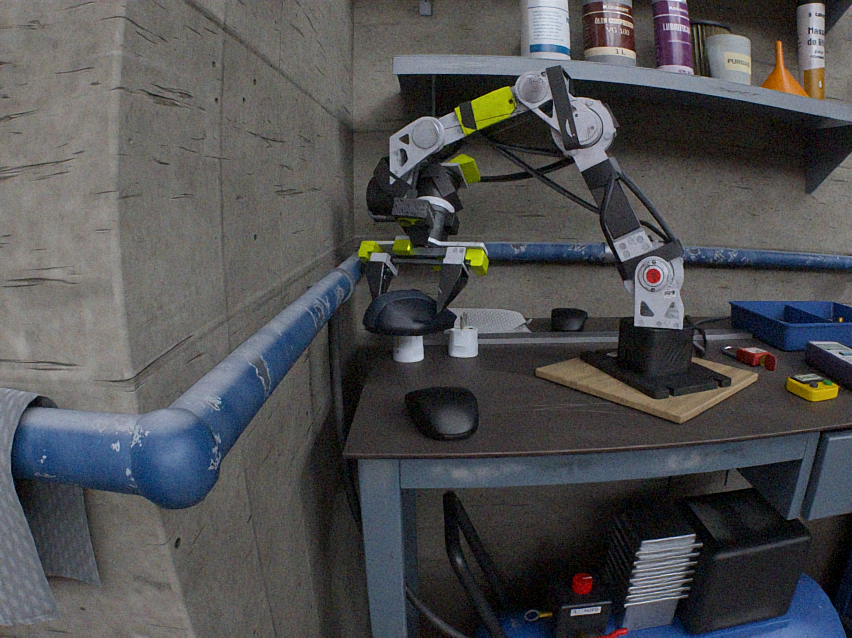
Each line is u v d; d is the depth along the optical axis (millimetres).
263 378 293
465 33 983
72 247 223
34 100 207
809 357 728
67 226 221
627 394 621
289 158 545
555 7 773
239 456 391
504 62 756
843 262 1030
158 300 268
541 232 1068
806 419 539
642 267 642
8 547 193
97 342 233
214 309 351
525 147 738
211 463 203
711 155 1034
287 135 532
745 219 1062
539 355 826
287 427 539
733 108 967
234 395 253
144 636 273
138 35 219
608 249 1022
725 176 1043
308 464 629
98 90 208
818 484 532
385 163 742
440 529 1205
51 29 200
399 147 716
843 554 1268
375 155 1033
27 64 203
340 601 791
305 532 593
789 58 981
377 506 538
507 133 1027
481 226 1065
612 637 753
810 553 1261
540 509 1197
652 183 1047
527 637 853
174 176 281
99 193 218
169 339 282
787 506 559
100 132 212
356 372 1087
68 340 233
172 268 285
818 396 584
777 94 759
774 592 761
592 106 633
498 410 614
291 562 520
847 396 596
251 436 423
